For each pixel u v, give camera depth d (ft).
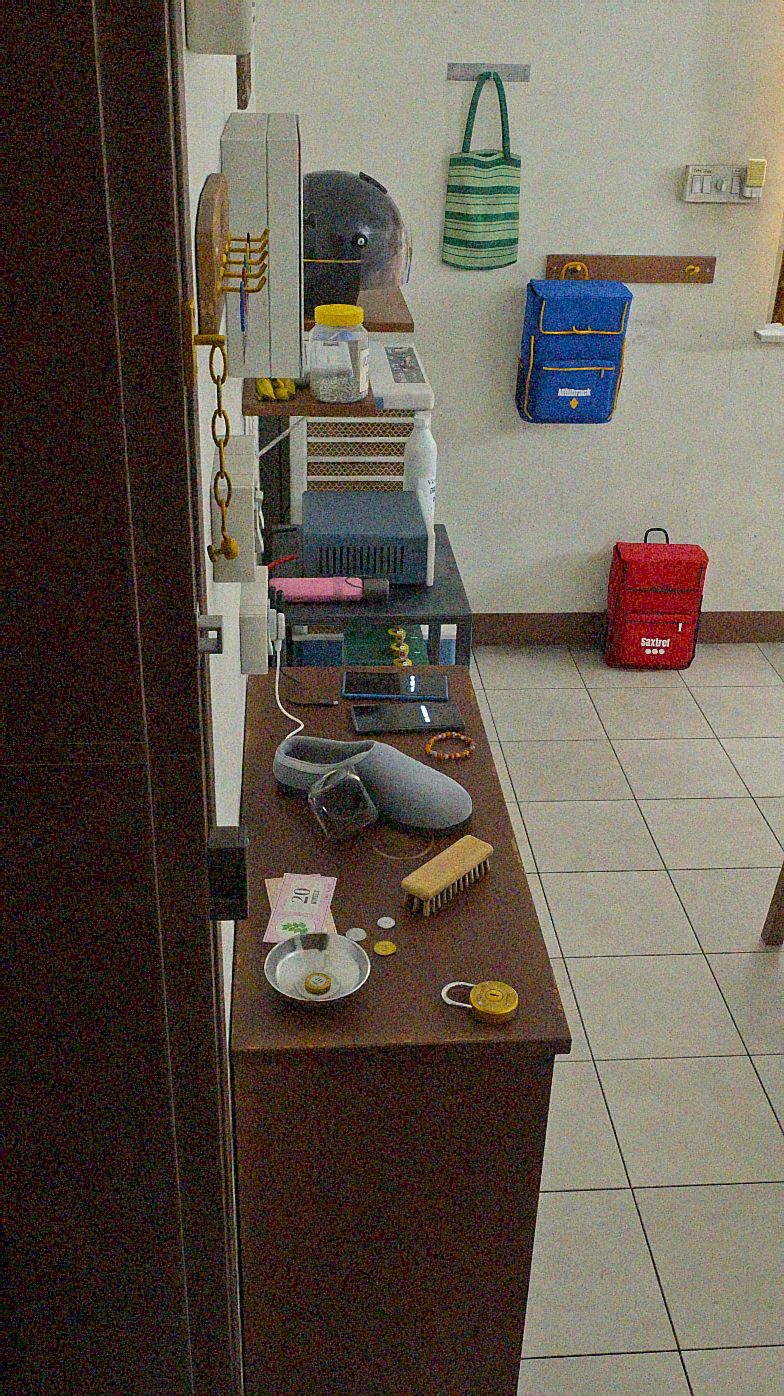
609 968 8.867
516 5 10.561
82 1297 3.940
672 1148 7.482
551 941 9.107
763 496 12.724
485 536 12.708
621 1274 6.731
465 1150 4.550
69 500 2.769
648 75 10.877
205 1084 3.617
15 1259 3.842
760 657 13.180
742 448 12.476
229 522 3.626
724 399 12.236
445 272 11.506
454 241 11.306
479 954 4.676
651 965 8.906
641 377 12.079
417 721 6.111
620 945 9.087
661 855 10.063
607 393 11.512
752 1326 6.484
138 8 2.378
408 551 8.877
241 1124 4.414
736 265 11.663
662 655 12.663
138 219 2.547
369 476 10.366
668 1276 6.727
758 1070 8.049
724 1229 6.995
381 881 5.048
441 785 5.357
